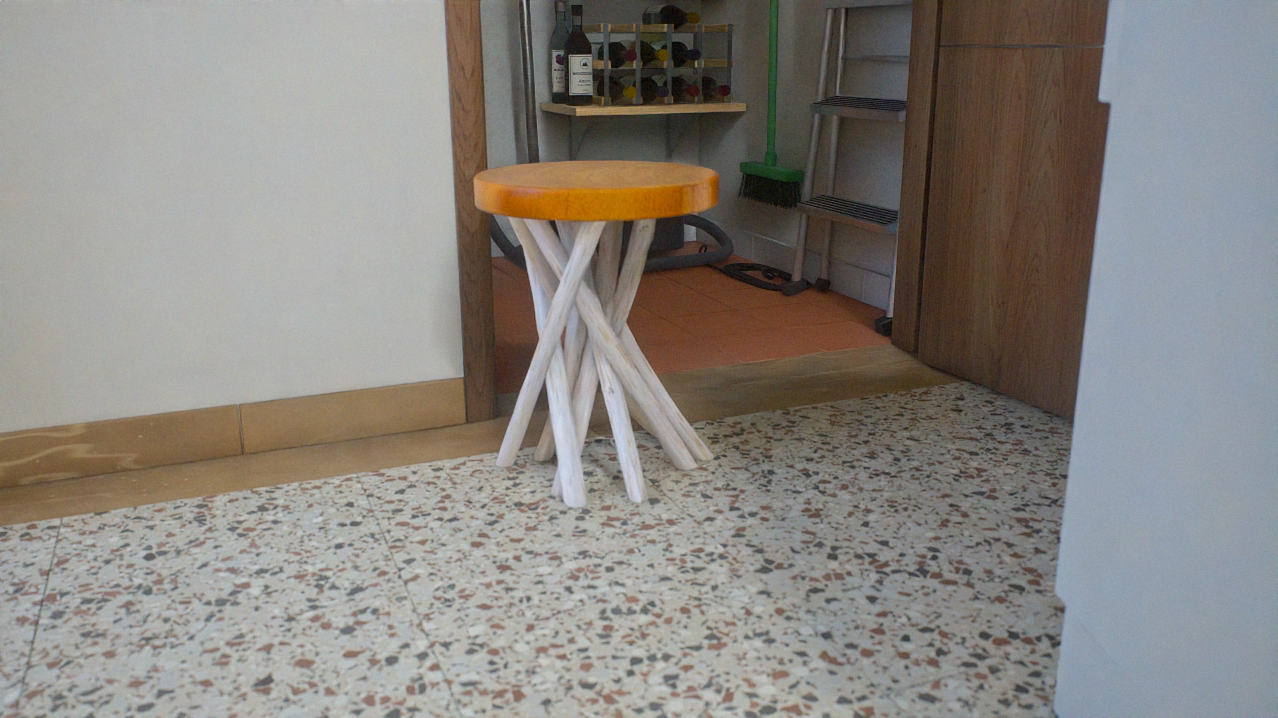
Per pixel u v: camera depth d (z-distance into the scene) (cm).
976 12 190.0
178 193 157.4
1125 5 87.6
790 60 289.7
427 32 165.4
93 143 151.5
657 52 298.7
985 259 195.5
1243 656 73.5
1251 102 71.4
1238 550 73.8
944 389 200.9
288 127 161.0
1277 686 69.9
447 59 167.3
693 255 308.7
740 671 110.8
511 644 115.9
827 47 259.0
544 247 144.7
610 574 131.2
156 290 159.7
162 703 105.8
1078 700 98.6
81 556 136.4
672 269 309.3
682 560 134.7
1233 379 74.0
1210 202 76.3
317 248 167.3
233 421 168.0
